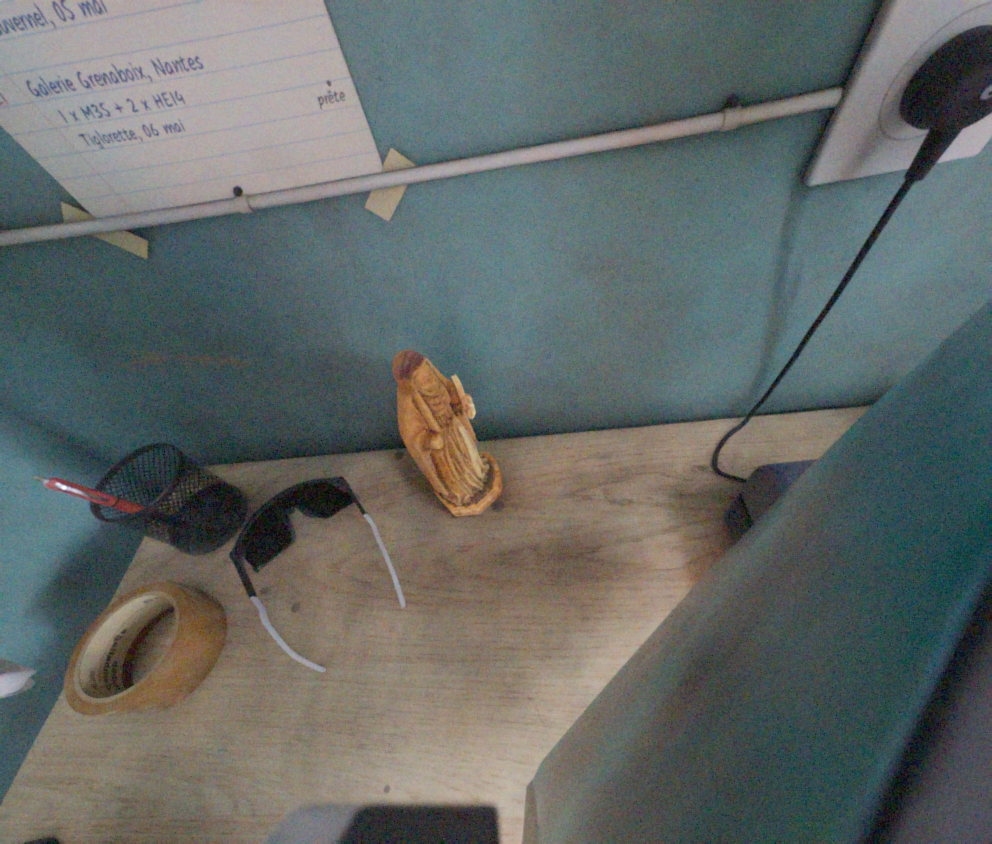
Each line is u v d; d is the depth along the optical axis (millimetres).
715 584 89
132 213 260
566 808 61
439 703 333
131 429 458
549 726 314
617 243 281
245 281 303
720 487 397
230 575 424
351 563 412
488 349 362
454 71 205
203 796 325
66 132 227
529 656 342
